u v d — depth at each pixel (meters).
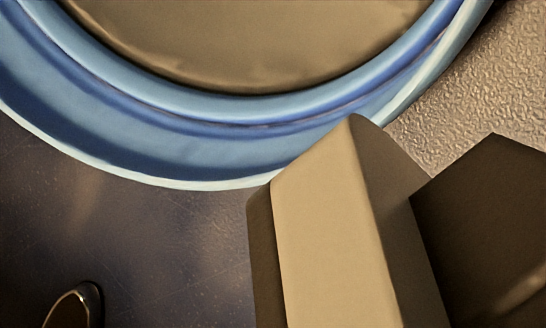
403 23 0.258
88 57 0.299
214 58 0.288
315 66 0.273
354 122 0.056
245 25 0.279
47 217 0.343
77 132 0.288
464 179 0.052
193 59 0.292
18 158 0.341
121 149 0.285
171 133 0.286
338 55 0.269
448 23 0.244
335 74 0.271
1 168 0.346
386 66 0.251
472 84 0.256
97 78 0.301
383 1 0.258
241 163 0.270
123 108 0.295
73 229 0.338
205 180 0.262
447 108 0.261
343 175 0.052
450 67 0.257
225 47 0.285
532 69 0.247
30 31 0.305
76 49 0.300
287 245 0.051
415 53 0.249
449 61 0.226
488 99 0.255
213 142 0.279
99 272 0.338
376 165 0.054
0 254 0.359
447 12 0.241
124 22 0.300
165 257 0.322
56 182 0.336
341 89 0.260
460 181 0.052
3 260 0.359
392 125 0.270
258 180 0.253
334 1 0.264
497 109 0.255
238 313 0.315
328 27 0.267
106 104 0.295
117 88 0.298
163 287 0.326
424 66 0.222
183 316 0.326
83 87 0.299
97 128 0.291
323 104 0.263
